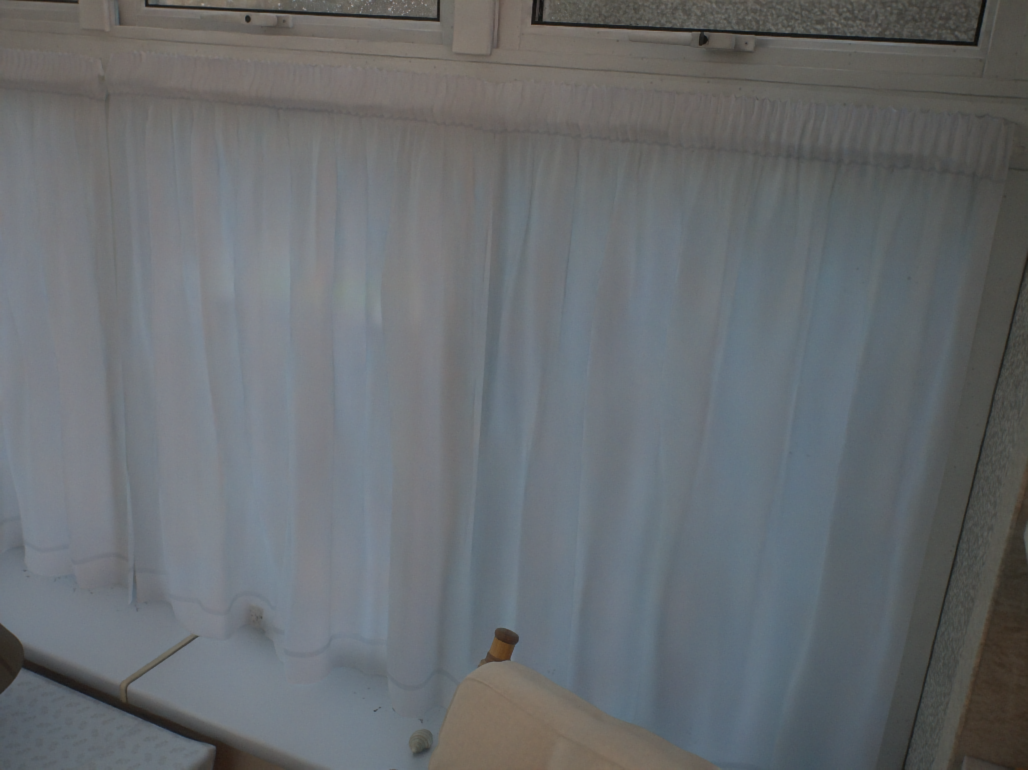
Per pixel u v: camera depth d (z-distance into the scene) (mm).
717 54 1356
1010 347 1233
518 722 1165
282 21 1644
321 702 1818
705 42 1316
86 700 1827
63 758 1678
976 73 1228
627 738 1107
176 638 1984
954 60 1234
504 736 1171
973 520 1241
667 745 1112
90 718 1781
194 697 1806
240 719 1755
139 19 1788
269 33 1676
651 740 1113
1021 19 1192
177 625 2029
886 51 1267
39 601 2080
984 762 923
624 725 1146
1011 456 993
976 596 996
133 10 1788
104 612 2057
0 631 1679
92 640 1957
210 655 1936
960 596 1205
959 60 1232
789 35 1321
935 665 1344
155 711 1806
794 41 1314
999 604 884
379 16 1590
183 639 1980
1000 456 1091
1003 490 957
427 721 1787
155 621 2038
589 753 1095
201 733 1765
